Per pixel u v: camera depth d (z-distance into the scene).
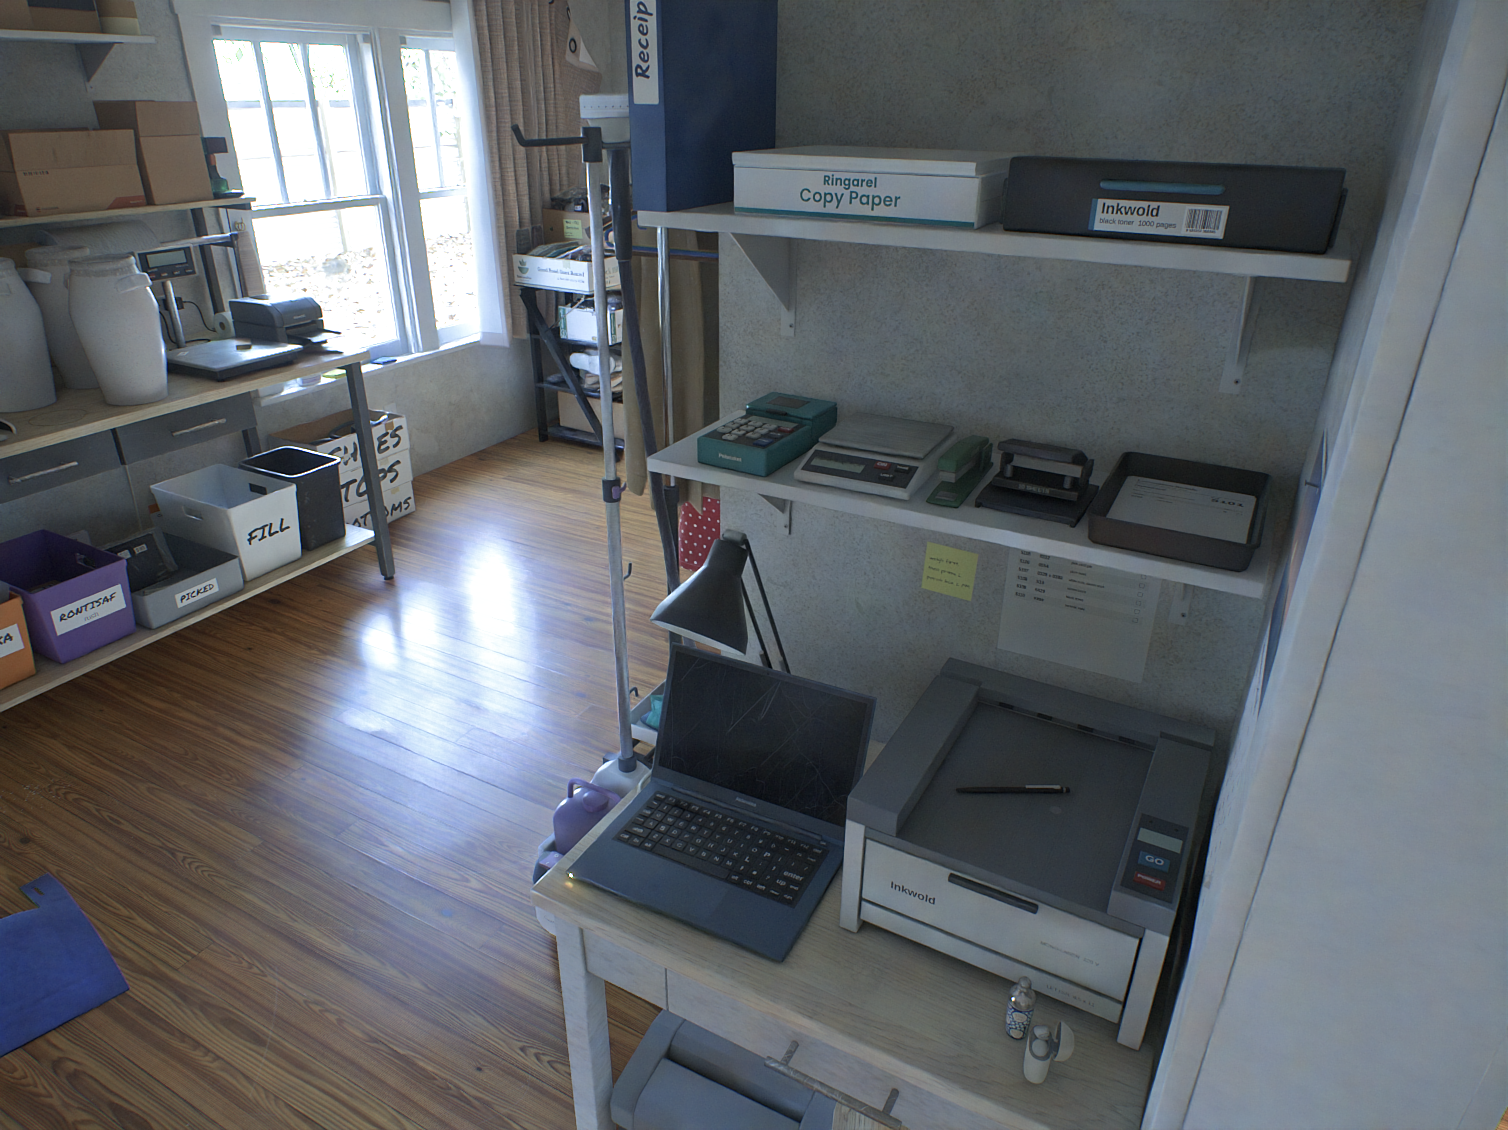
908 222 1.019
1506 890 0.456
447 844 2.431
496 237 4.592
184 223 3.495
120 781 2.640
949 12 1.136
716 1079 1.470
